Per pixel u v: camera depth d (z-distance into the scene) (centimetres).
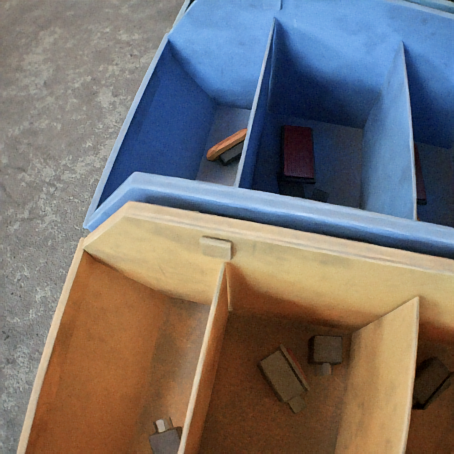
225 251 21.9
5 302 49.6
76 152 59.7
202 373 22.2
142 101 36.5
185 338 37.0
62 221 54.6
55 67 68.6
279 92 44.5
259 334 37.1
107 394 31.6
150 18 73.9
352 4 31.3
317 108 45.6
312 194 40.4
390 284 22.8
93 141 60.5
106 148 59.8
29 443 23.7
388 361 25.4
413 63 35.7
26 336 47.7
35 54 70.8
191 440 23.1
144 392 34.9
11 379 45.2
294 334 37.0
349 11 32.1
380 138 37.5
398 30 32.6
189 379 35.4
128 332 34.3
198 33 38.4
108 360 32.2
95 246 28.1
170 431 30.9
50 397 26.7
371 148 40.9
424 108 41.0
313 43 36.7
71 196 56.3
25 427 23.9
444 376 32.3
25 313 49.0
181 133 42.8
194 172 44.2
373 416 25.4
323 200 40.1
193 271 28.6
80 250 29.5
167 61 41.1
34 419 24.4
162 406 34.3
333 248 20.4
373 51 35.7
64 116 63.0
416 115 42.4
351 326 35.2
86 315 30.8
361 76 39.3
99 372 31.2
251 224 21.0
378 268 20.8
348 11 32.2
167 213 21.3
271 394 34.7
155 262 28.5
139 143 37.5
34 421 24.4
